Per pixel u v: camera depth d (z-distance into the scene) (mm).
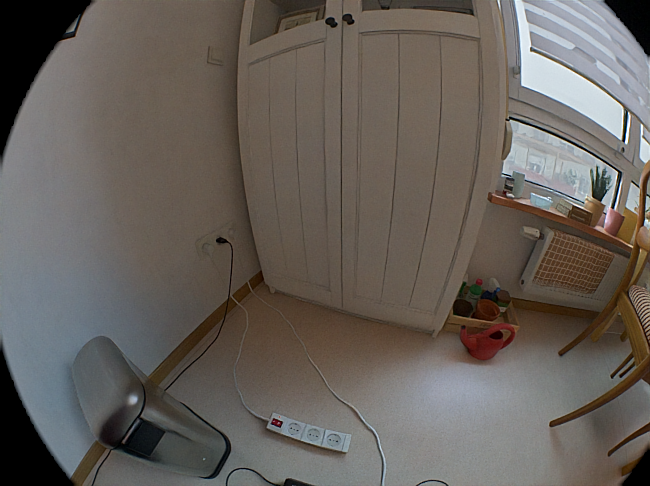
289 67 421
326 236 668
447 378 570
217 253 741
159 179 432
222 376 552
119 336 327
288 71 429
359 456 368
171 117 390
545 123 484
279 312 848
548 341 598
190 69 358
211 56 395
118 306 336
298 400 520
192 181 558
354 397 538
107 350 178
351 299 757
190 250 610
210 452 261
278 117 516
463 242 504
